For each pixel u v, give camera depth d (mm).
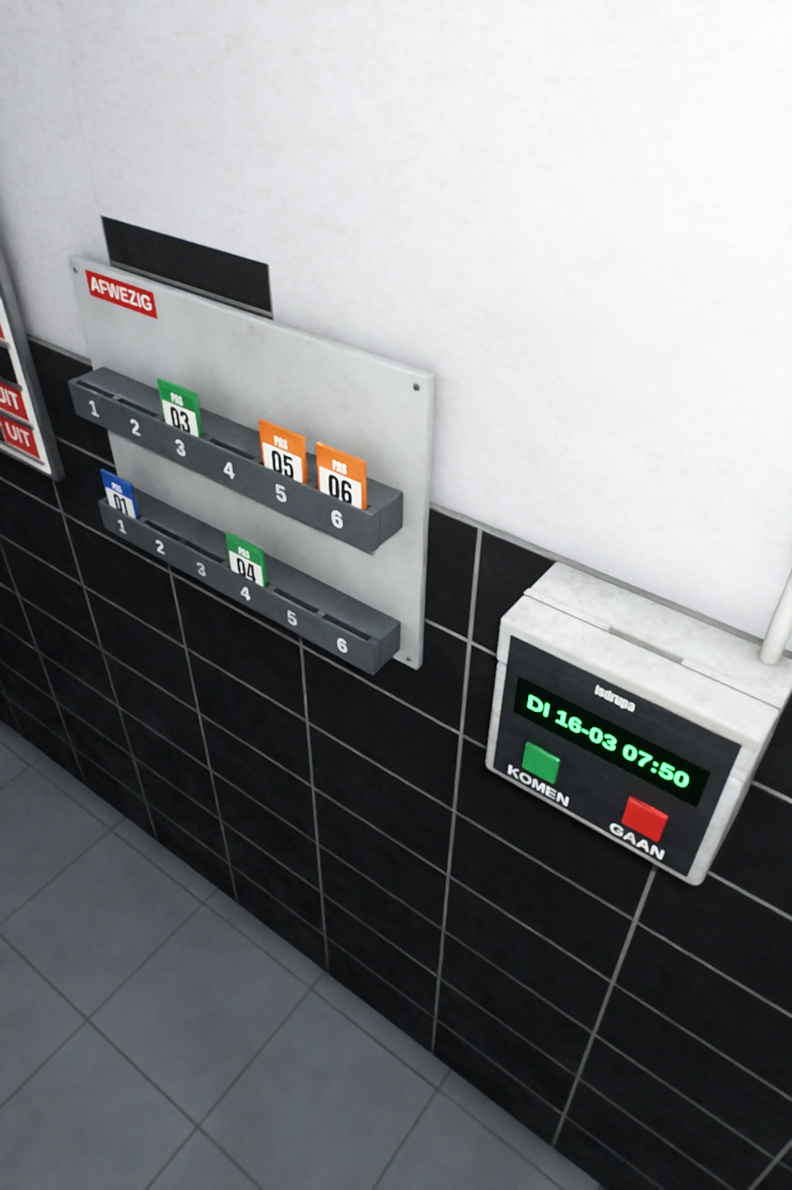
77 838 1929
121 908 1799
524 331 683
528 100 588
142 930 1762
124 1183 1422
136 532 1098
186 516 1093
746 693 650
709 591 704
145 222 890
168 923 1774
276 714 1261
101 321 995
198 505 1073
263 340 844
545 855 1028
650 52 528
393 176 683
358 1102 1518
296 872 1525
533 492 762
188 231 858
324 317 806
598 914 1024
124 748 1738
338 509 826
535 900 1093
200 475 1035
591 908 1027
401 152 668
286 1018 1628
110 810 1987
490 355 715
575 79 562
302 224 765
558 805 797
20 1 835
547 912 1091
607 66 547
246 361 876
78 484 1266
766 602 677
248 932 1760
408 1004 1525
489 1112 1507
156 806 1803
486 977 1287
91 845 1915
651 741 679
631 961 1033
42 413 1200
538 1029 1272
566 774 764
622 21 528
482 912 1192
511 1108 1486
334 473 811
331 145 703
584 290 634
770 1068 975
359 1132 1482
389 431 804
